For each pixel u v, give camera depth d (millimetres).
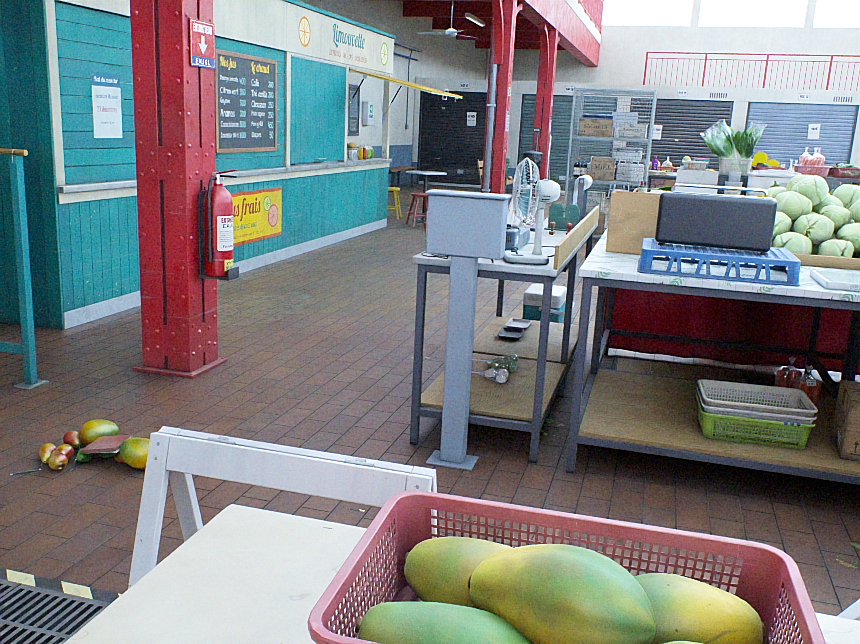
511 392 3948
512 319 5362
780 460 3279
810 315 5091
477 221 3302
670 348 5377
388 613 766
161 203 4415
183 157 4309
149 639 870
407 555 934
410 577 905
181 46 4181
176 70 4216
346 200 9960
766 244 3239
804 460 3290
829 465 3252
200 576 991
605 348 5417
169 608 925
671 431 3535
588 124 10650
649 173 11957
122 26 5689
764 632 837
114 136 5725
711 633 802
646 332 5351
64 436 3533
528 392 3960
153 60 4240
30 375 4288
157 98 4288
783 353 5120
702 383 3692
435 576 876
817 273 3314
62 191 5203
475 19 17396
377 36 10336
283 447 1680
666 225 3364
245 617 914
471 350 3487
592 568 763
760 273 3415
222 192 4419
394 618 759
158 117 4313
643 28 24739
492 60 12160
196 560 1025
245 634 884
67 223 5335
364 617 777
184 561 1022
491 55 12241
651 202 3709
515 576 779
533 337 5005
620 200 3754
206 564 1017
